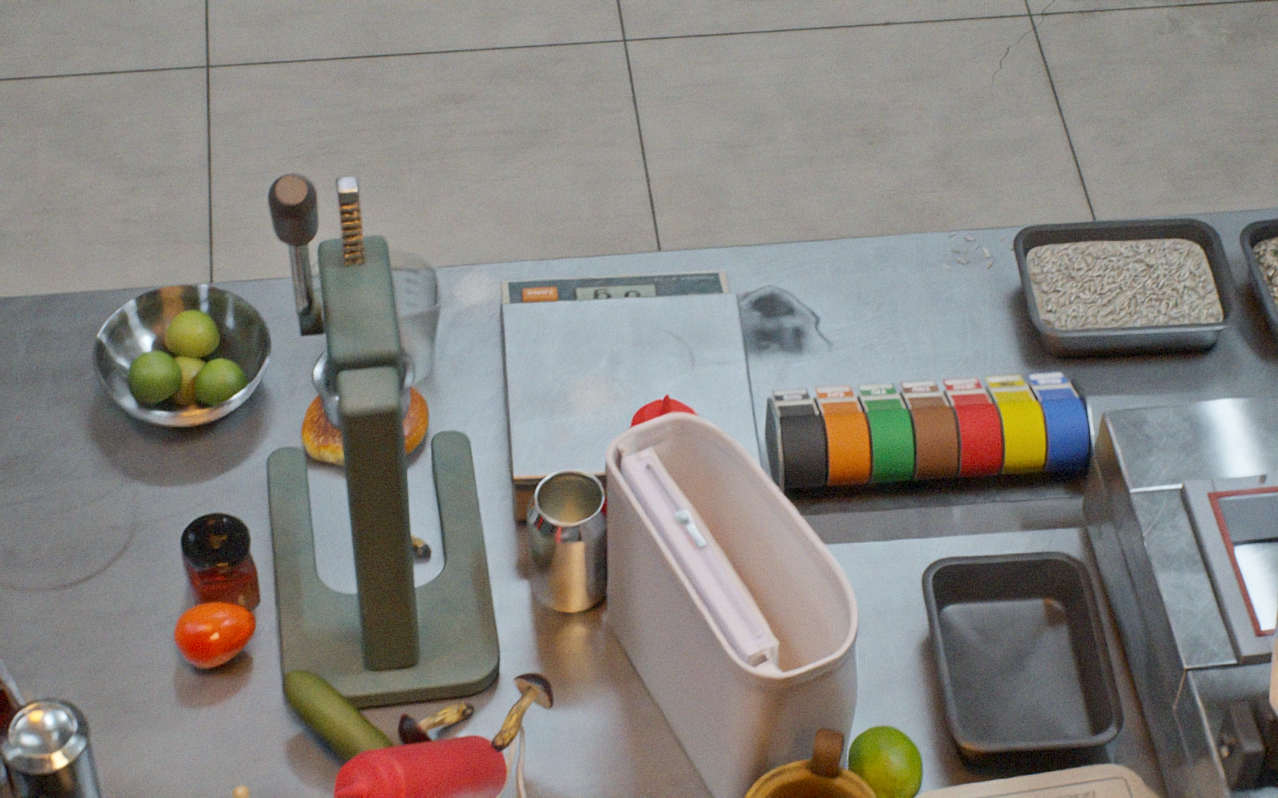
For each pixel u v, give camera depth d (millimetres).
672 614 2026
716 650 1953
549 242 3704
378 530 2003
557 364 2288
